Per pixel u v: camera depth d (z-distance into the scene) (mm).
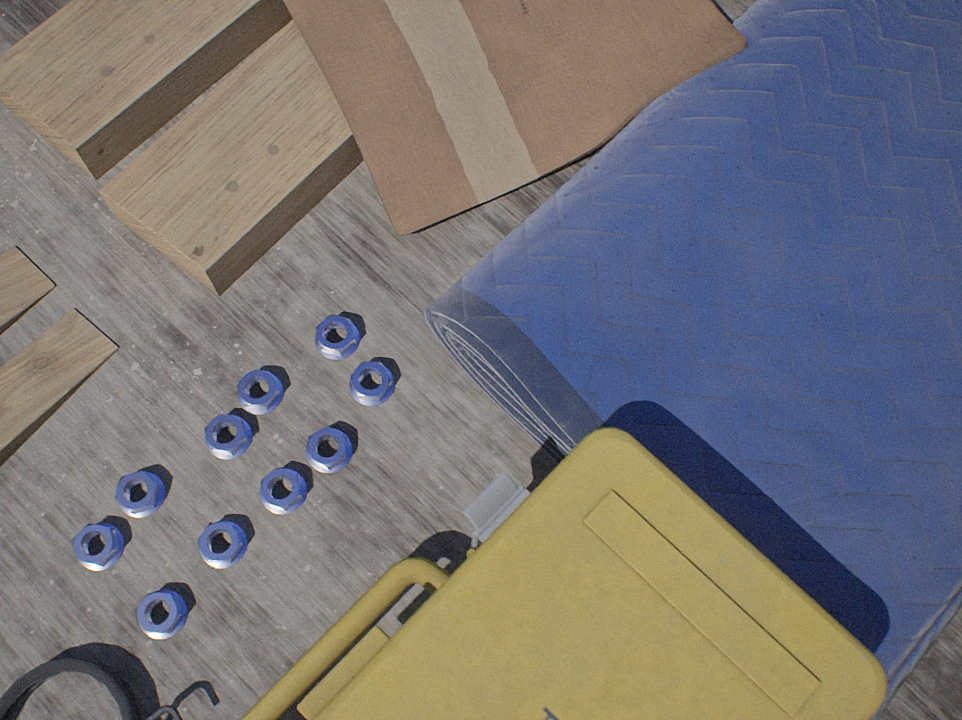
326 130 706
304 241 730
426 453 685
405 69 716
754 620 537
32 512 671
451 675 527
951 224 687
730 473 629
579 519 552
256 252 715
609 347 634
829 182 688
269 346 707
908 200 692
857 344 661
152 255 726
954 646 650
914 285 673
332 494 676
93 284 719
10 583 657
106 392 696
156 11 734
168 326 710
